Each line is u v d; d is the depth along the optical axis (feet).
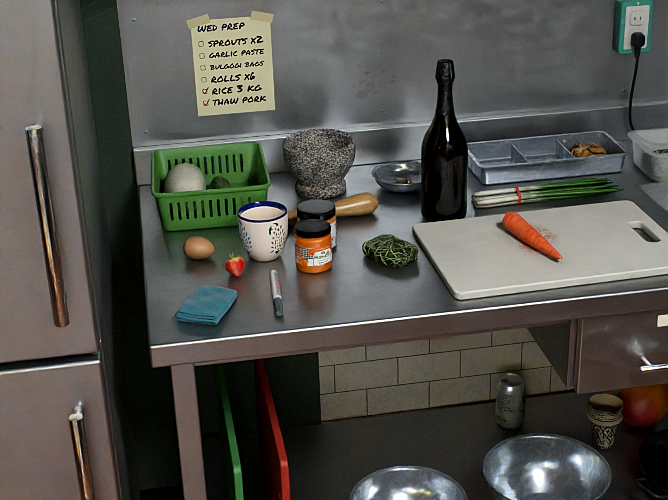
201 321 6.326
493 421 9.088
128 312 8.595
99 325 6.055
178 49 7.845
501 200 7.586
